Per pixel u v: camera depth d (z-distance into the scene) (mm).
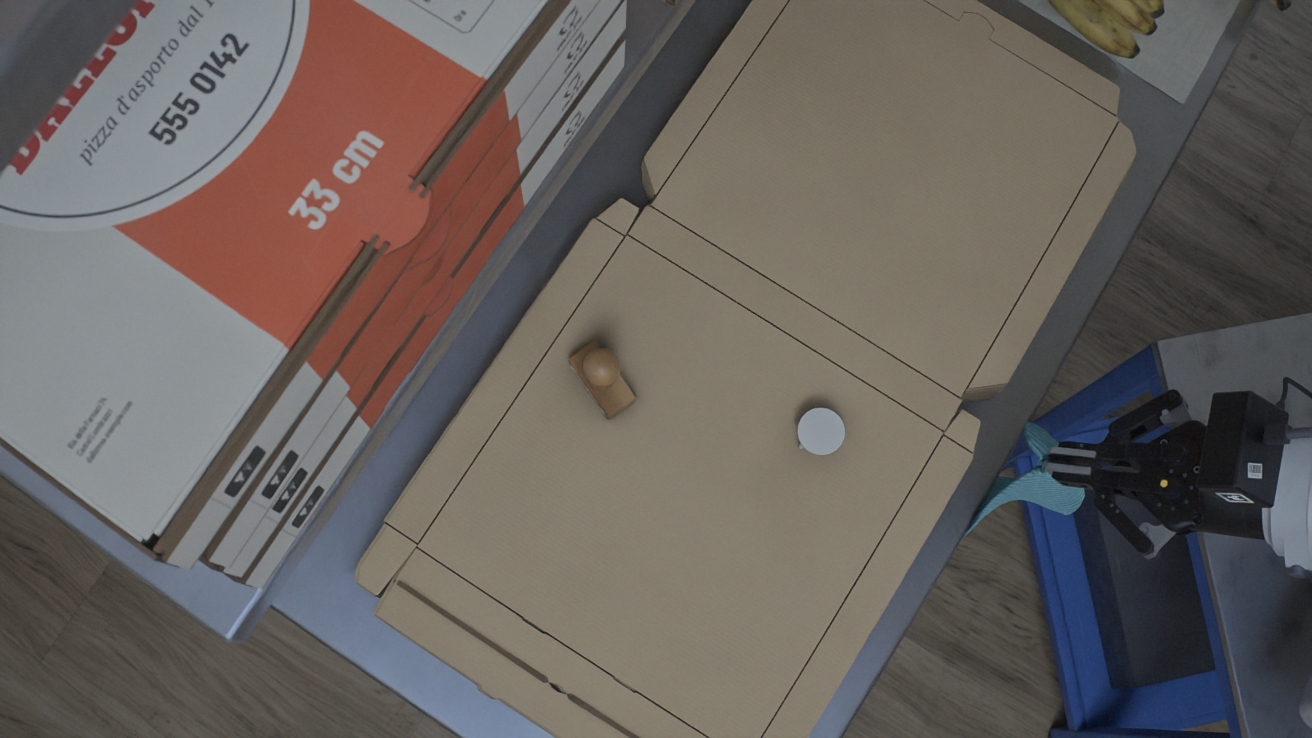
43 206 556
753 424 1205
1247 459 865
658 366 1215
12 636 2066
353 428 662
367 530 1229
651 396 1208
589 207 1305
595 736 1140
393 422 716
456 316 712
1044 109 1283
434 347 707
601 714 1143
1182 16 1371
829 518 1188
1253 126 2325
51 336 543
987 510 1189
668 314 1226
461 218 627
